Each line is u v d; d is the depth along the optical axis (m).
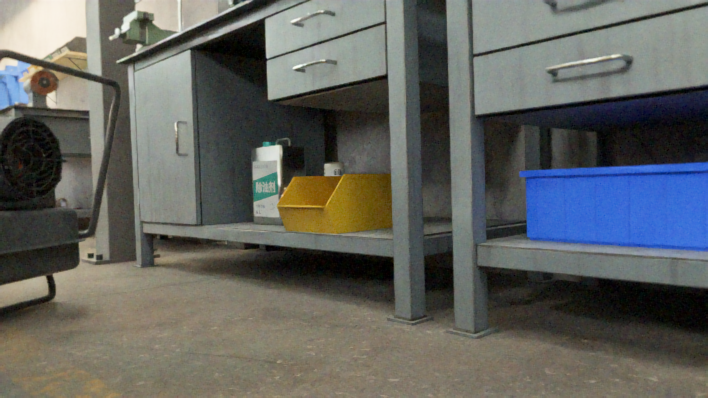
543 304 1.325
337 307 1.362
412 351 0.989
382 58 1.214
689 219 0.884
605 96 0.876
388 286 1.617
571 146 1.598
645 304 1.293
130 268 2.160
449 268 1.916
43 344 1.109
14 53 1.135
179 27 3.193
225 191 1.916
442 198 1.937
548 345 0.999
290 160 1.746
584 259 0.918
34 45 5.391
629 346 0.979
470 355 0.956
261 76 2.020
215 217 1.889
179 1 3.187
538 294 1.441
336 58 1.321
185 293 1.606
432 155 1.960
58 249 1.400
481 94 1.038
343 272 1.900
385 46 1.208
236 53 2.085
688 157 1.384
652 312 1.216
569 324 1.138
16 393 0.841
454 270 1.096
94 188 2.421
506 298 1.405
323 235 1.394
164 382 0.869
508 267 1.020
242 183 1.964
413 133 1.185
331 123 2.337
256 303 1.438
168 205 1.986
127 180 2.383
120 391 0.836
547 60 0.942
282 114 2.087
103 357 1.010
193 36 1.811
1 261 1.227
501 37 1.003
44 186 1.357
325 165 1.744
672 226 0.903
